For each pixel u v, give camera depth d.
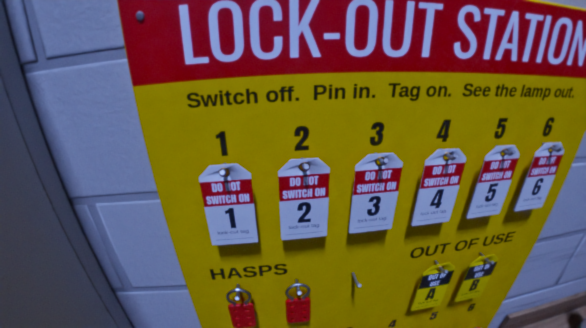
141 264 0.560
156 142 0.421
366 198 0.486
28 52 0.353
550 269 0.769
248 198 0.459
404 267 0.617
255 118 0.424
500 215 0.585
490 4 0.380
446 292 0.689
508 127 0.483
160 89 0.387
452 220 0.570
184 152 0.435
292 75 0.402
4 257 0.310
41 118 0.400
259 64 0.389
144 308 0.624
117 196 0.483
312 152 0.461
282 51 0.385
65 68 0.374
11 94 0.339
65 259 0.438
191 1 0.340
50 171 0.422
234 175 0.439
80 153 0.437
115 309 0.578
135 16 0.338
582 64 0.441
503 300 0.759
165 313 0.638
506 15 0.390
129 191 0.480
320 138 0.451
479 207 0.532
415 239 0.581
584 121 0.500
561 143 0.517
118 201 0.488
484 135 0.485
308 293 0.582
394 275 0.626
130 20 0.339
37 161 0.392
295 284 0.568
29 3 0.326
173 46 0.363
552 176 0.524
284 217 0.484
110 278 0.571
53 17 0.339
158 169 0.442
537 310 0.843
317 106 0.427
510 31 0.402
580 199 0.641
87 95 0.397
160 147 0.426
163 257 0.557
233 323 0.604
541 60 0.430
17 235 0.338
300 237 0.508
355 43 0.390
